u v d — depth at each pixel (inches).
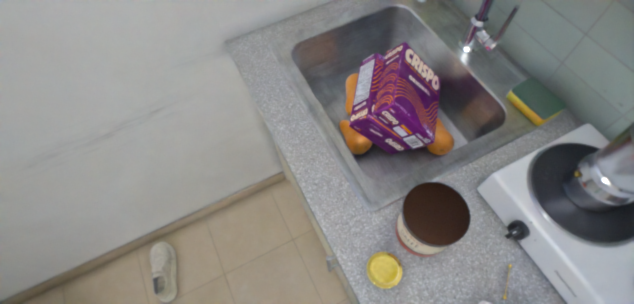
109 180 43.36
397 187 26.00
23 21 25.12
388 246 24.02
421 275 22.99
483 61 31.52
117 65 31.30
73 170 39.17
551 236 21.10
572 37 25.72
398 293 22.52
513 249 23.50
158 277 56.84
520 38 29.94
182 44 32.65
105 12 27.21
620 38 22.81
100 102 33.61
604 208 20.39
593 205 20.56
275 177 63.17
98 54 29.67
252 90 31.34
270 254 59.17
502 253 23.41
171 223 59.44
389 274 22.44
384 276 22.40
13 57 26.76
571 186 21.30
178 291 57.00
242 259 58.99
